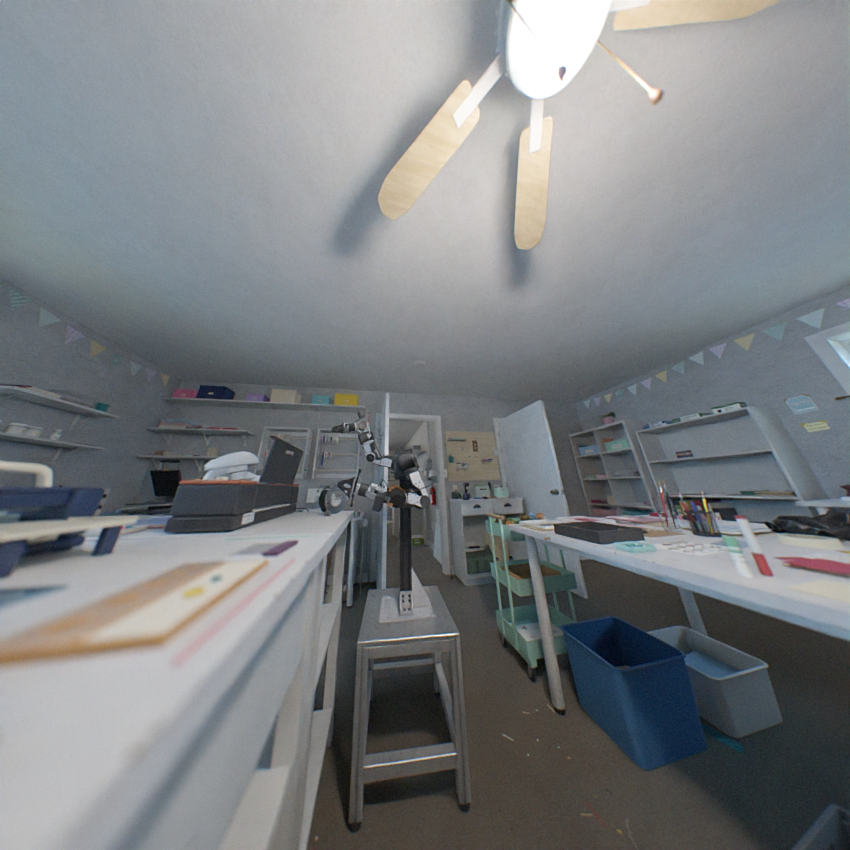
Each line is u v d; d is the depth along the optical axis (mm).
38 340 1563
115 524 403
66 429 1731
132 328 1870
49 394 1504
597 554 767
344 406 2824
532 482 2614
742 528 530
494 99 788
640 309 1776
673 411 2523
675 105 800
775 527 865
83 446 1688
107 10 617
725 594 517
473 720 933
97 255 1279
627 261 1386
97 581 280
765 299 1684
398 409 3191
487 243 1278
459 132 710
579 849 584
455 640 815
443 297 1647
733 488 2053
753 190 1041
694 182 1013
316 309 1731
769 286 1569
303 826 562
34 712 113
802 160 940
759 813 633
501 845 595
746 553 647
